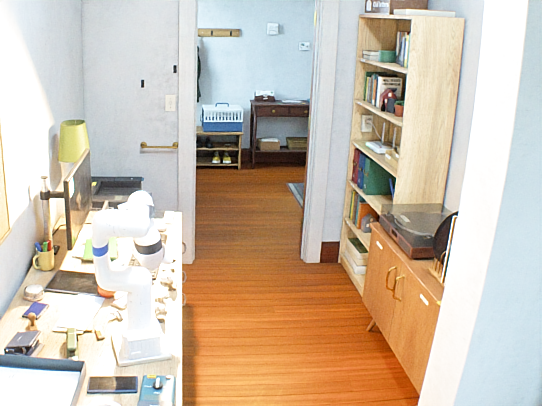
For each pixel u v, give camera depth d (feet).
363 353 8.832
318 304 10.513
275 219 15.076
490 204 3.875
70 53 9.906
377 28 10.996
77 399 4.455
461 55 8.540
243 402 7.679
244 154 20.944
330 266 12.172
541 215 3.776
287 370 8.440
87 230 8.307
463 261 4.254
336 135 11.658
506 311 3.986
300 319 9.977
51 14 8.353
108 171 11.773
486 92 3.954
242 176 19.095
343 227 12.114
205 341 9.279
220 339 9.342
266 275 11.770
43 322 5.719
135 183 10.638
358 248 11.368
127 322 5.224
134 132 11.563
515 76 3.553
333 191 11.985
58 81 8.958
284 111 19.438
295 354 8.873
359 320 9.882
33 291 6.172
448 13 8.452
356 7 10.971
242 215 15.373
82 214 7.367
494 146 3.838
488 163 3.921
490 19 3.864
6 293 6.137
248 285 11.322
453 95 8.604
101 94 11.344
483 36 3.978
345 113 11.538
